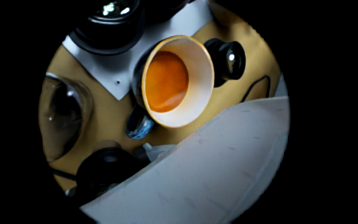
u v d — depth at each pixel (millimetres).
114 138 115
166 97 102
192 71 101
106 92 101
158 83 93
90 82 93
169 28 112
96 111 101
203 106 96
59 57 75
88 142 103
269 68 279
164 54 87
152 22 99
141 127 75
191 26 124
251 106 55
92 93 96
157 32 107
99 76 93
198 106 99
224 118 59
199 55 83
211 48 91
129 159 85
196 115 94
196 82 104
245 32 185
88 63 86
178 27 117
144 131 76
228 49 81
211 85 92
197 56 85
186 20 119
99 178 61
